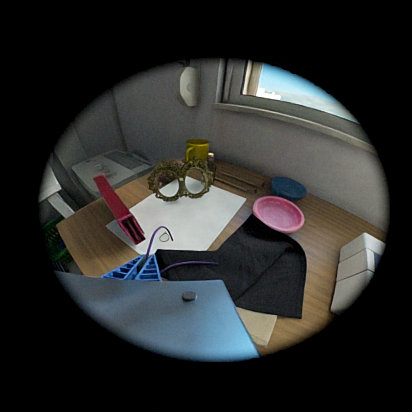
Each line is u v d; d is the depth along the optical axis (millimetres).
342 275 208
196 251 245
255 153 486
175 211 328
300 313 181
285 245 255
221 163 531
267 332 160
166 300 51
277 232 281
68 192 769
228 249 256
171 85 451
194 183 416
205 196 376
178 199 359
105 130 768
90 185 443
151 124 665
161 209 329
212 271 227
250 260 240
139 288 57
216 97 414
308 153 383
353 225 340
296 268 239
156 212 321
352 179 346
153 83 478
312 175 419
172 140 665
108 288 53
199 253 243
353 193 367
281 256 256
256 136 441
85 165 554
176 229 291
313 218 349
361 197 356
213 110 453
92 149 770
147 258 140
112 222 288
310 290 211
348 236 308
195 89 406
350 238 304
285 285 215
